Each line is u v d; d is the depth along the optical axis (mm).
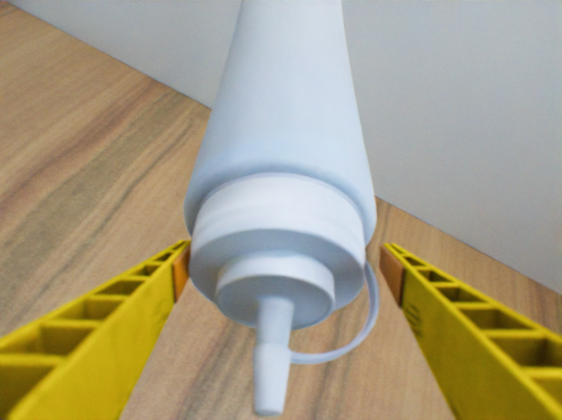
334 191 118
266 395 98
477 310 82
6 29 672
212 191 122
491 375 63
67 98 617
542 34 438
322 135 122
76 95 627
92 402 65
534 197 577
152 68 691
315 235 104
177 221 541
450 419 484
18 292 426
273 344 105
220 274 117
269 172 115
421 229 676
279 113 126
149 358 426
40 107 590
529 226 613
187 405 409
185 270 123
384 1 478
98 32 683
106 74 677
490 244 667
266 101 132
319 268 112
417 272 103
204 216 118
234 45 186
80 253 473
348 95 156
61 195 512
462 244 684
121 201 534
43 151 545
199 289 131
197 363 437
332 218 110
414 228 672
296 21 175
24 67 630
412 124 574
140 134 617
